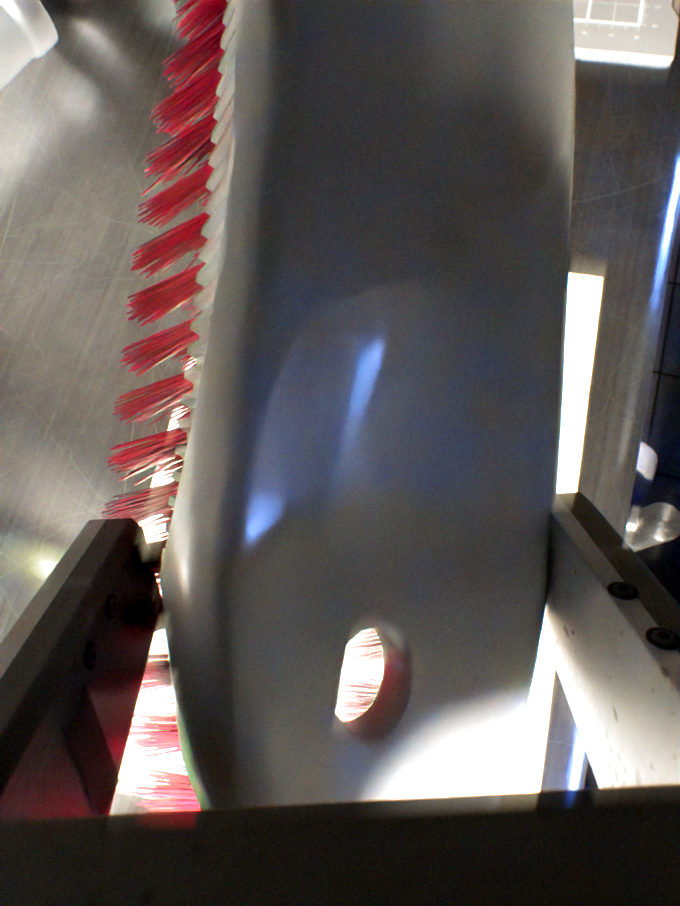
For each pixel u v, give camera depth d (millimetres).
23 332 299
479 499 98
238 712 78
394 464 94
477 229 94
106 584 88
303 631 86
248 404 79
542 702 232
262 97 83
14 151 331
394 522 94
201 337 95
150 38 344
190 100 117
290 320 81
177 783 102
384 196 88
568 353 269
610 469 254
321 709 87
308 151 83
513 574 98
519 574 98
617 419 259
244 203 82
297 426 83
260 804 79
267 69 84
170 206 125
